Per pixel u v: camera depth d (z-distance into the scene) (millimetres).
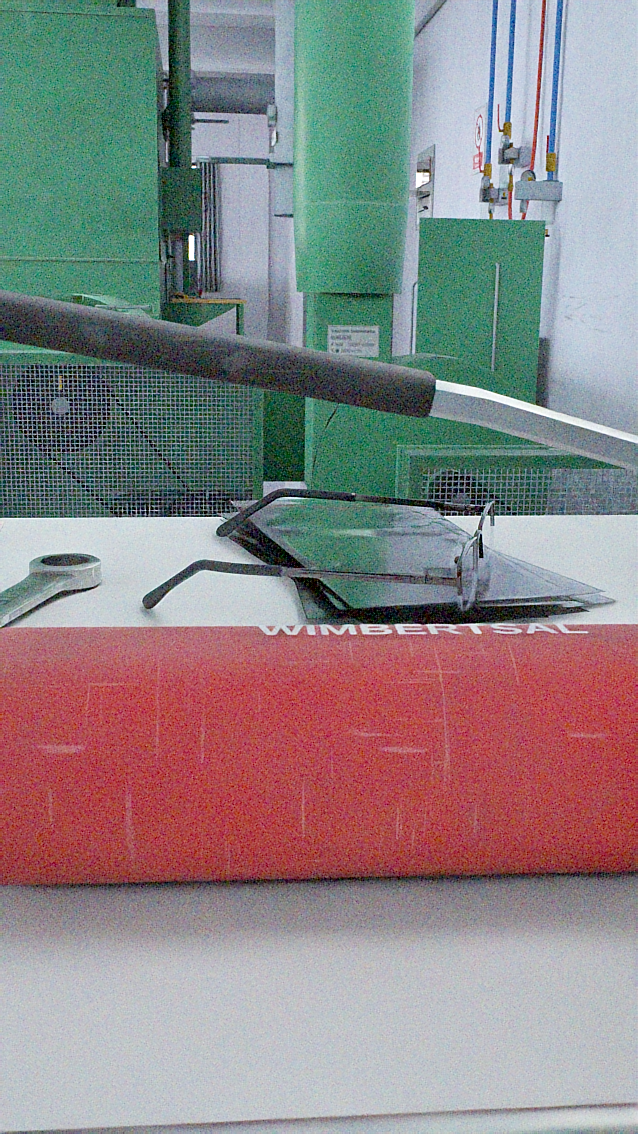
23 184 5685
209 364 228
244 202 15645
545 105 4140
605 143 3540
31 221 5728
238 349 228
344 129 2315
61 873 239
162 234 6138
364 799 233
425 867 246
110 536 629
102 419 3063
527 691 240
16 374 3113
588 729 237
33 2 5555
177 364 228
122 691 234
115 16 5559
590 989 222
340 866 243
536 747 236
